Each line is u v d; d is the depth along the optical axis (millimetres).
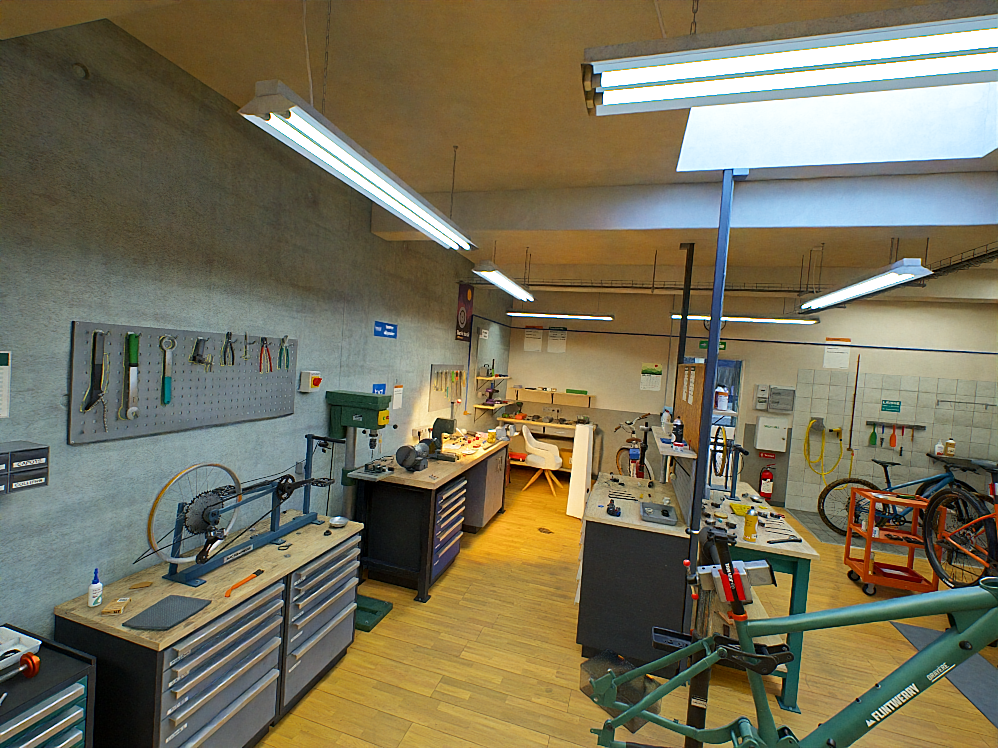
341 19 1577
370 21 1576
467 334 5527
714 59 968
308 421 2894
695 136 2548
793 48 918
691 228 2730
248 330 2386
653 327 6823
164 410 1972
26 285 1505
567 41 1603
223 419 2264
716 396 2785
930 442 5839
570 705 2387
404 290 3949
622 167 2583
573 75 1790
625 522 2691
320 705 2265
